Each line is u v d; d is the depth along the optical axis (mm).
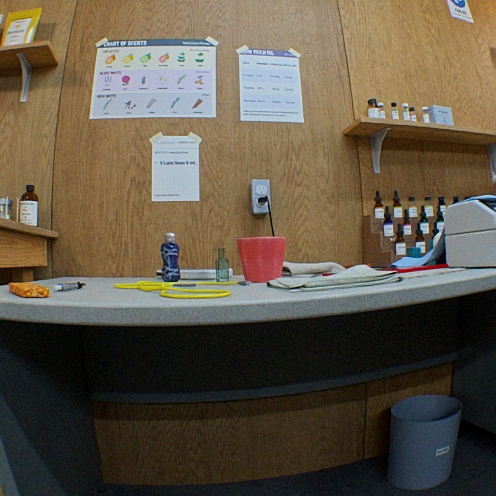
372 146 1403
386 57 1485
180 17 1342
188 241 1235
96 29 1275
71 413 848
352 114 1411
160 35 1317
